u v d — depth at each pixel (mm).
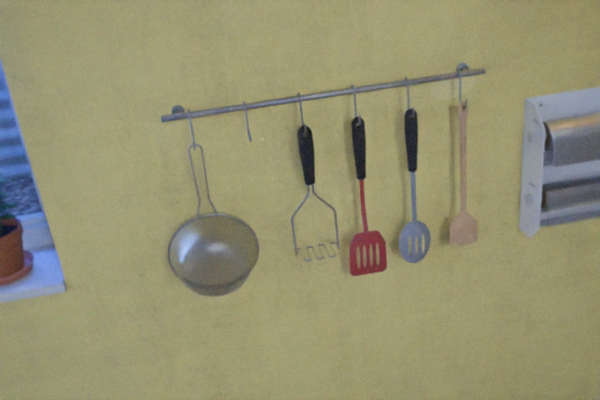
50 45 1176
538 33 1300
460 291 1525
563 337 1627
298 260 1429
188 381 1517
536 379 1671
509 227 1474
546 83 1345
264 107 1280
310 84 1274
